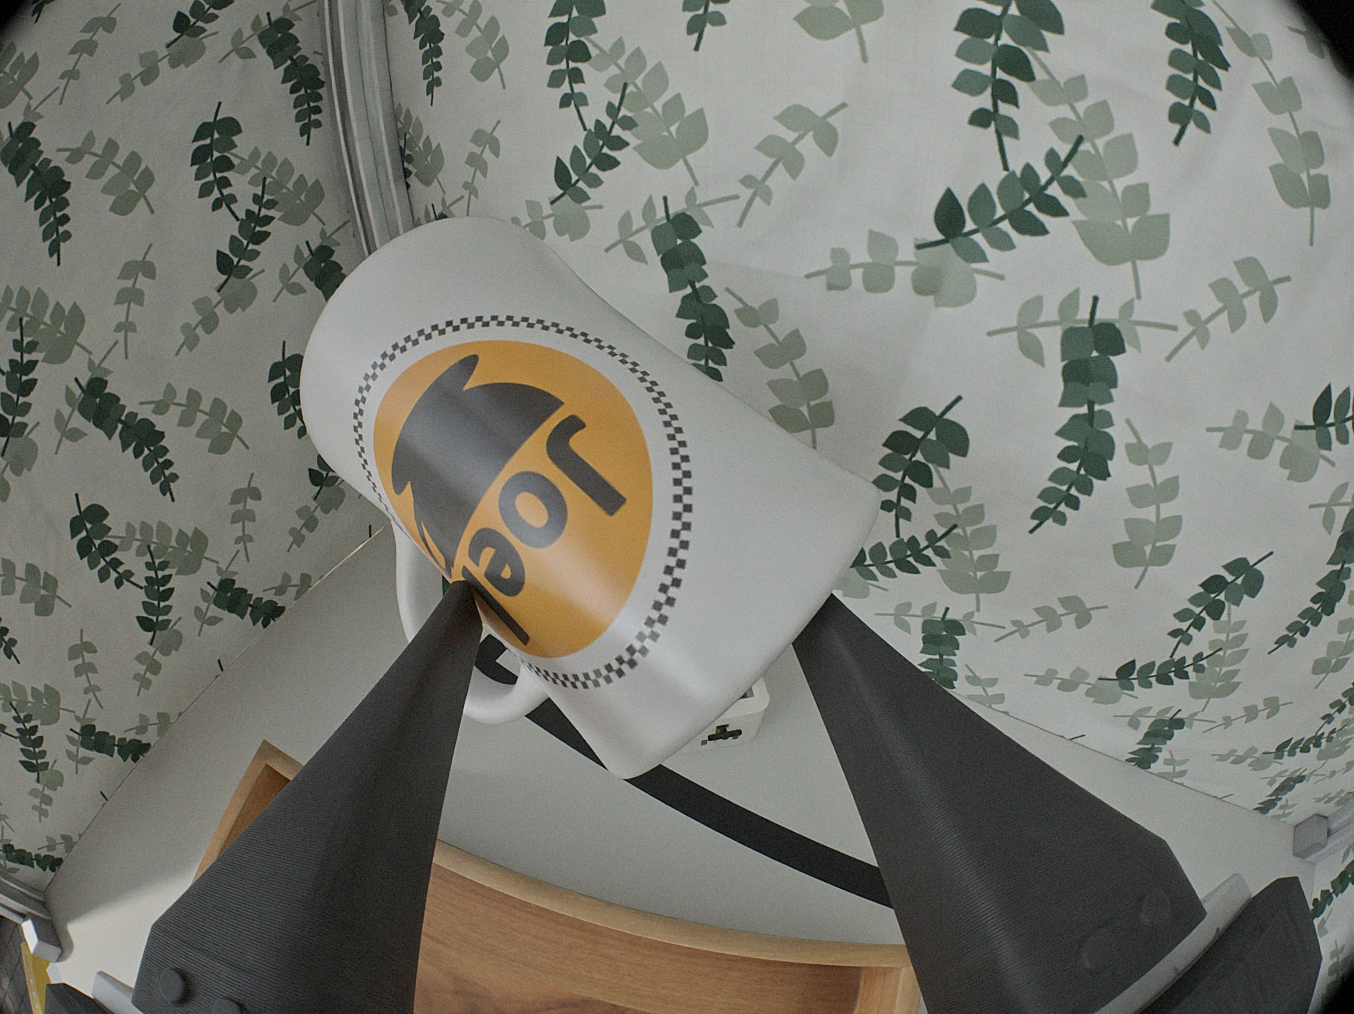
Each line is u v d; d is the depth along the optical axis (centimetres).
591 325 9.6
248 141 15.6
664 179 16.7
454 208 23.1
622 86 14.6
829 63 10.8
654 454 8.2
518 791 22.4
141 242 13.3
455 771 23.0
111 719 17.7
